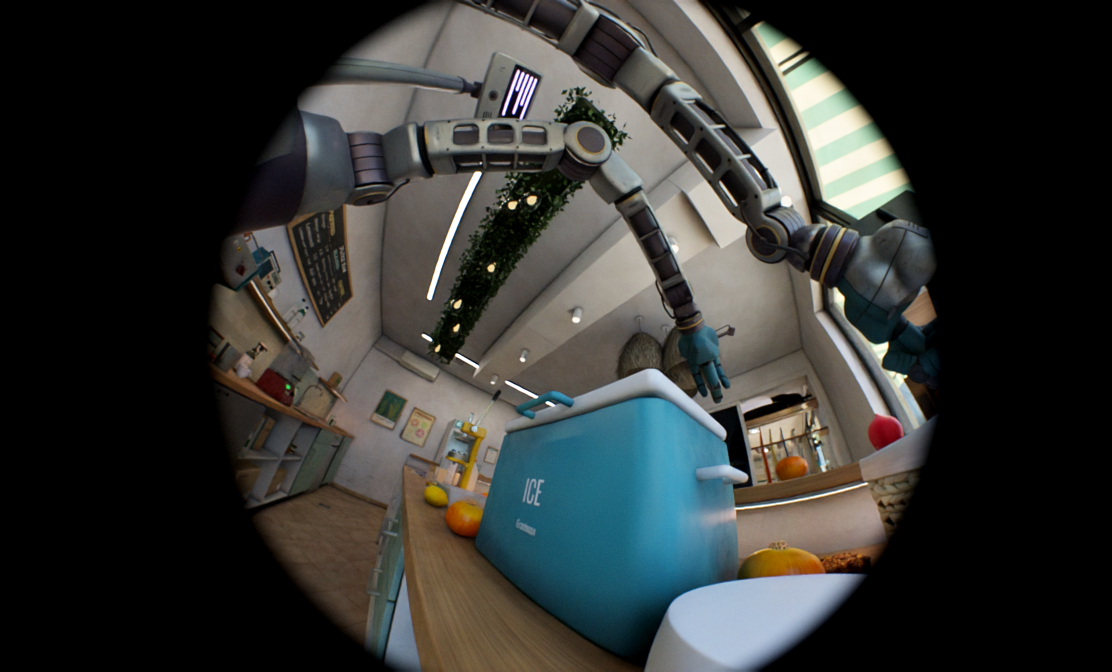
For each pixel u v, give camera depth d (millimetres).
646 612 87
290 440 896
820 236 170
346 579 607
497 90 481
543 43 695
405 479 787
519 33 639
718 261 1698
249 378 729
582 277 1574
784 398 2700
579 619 105
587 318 1889
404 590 227
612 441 197
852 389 1041
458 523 301
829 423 1593
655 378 203
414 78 253
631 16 523
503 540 227
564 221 1681
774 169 697
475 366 3825
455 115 1047
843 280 156
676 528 127
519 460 307
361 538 1192
